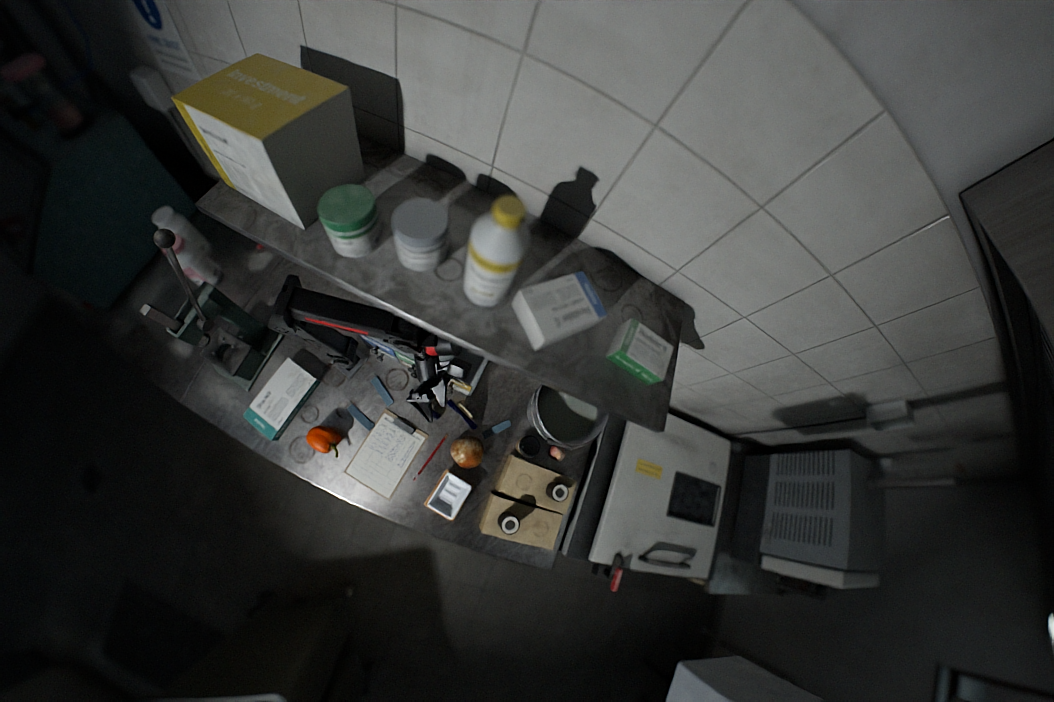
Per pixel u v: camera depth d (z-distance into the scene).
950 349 0.396
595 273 0.549
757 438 1.197
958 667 0.485
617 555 0.846
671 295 0.607
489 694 1.157
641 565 0.870
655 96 0.303
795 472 0.970
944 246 0.273
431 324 0.408
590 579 1.612
